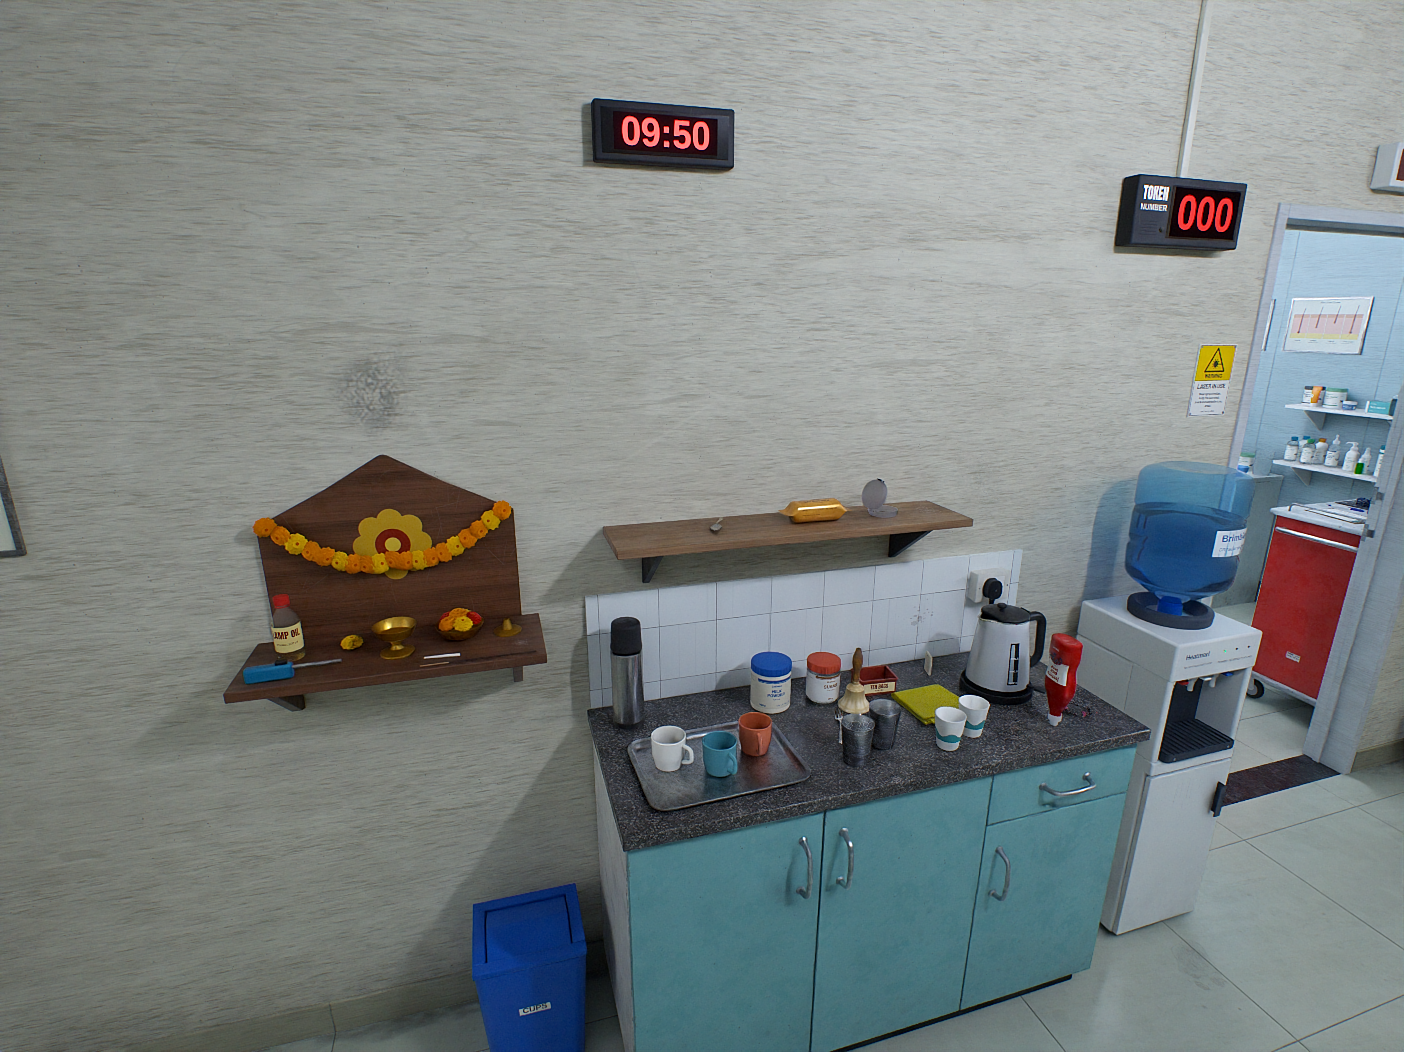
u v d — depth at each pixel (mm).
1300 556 3156
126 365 1313
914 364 1784
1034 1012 1872
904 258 1700
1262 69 1844
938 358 1799
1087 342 1916
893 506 1837
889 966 1658
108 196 1237
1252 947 2055
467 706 1690
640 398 1609
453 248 1419
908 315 1743
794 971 1572
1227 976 1964
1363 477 3807
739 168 1535
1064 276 1840
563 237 1472
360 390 1440
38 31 1149
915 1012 1732
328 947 1757
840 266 1660
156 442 1361
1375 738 2856
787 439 1740
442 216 1398
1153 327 1966
